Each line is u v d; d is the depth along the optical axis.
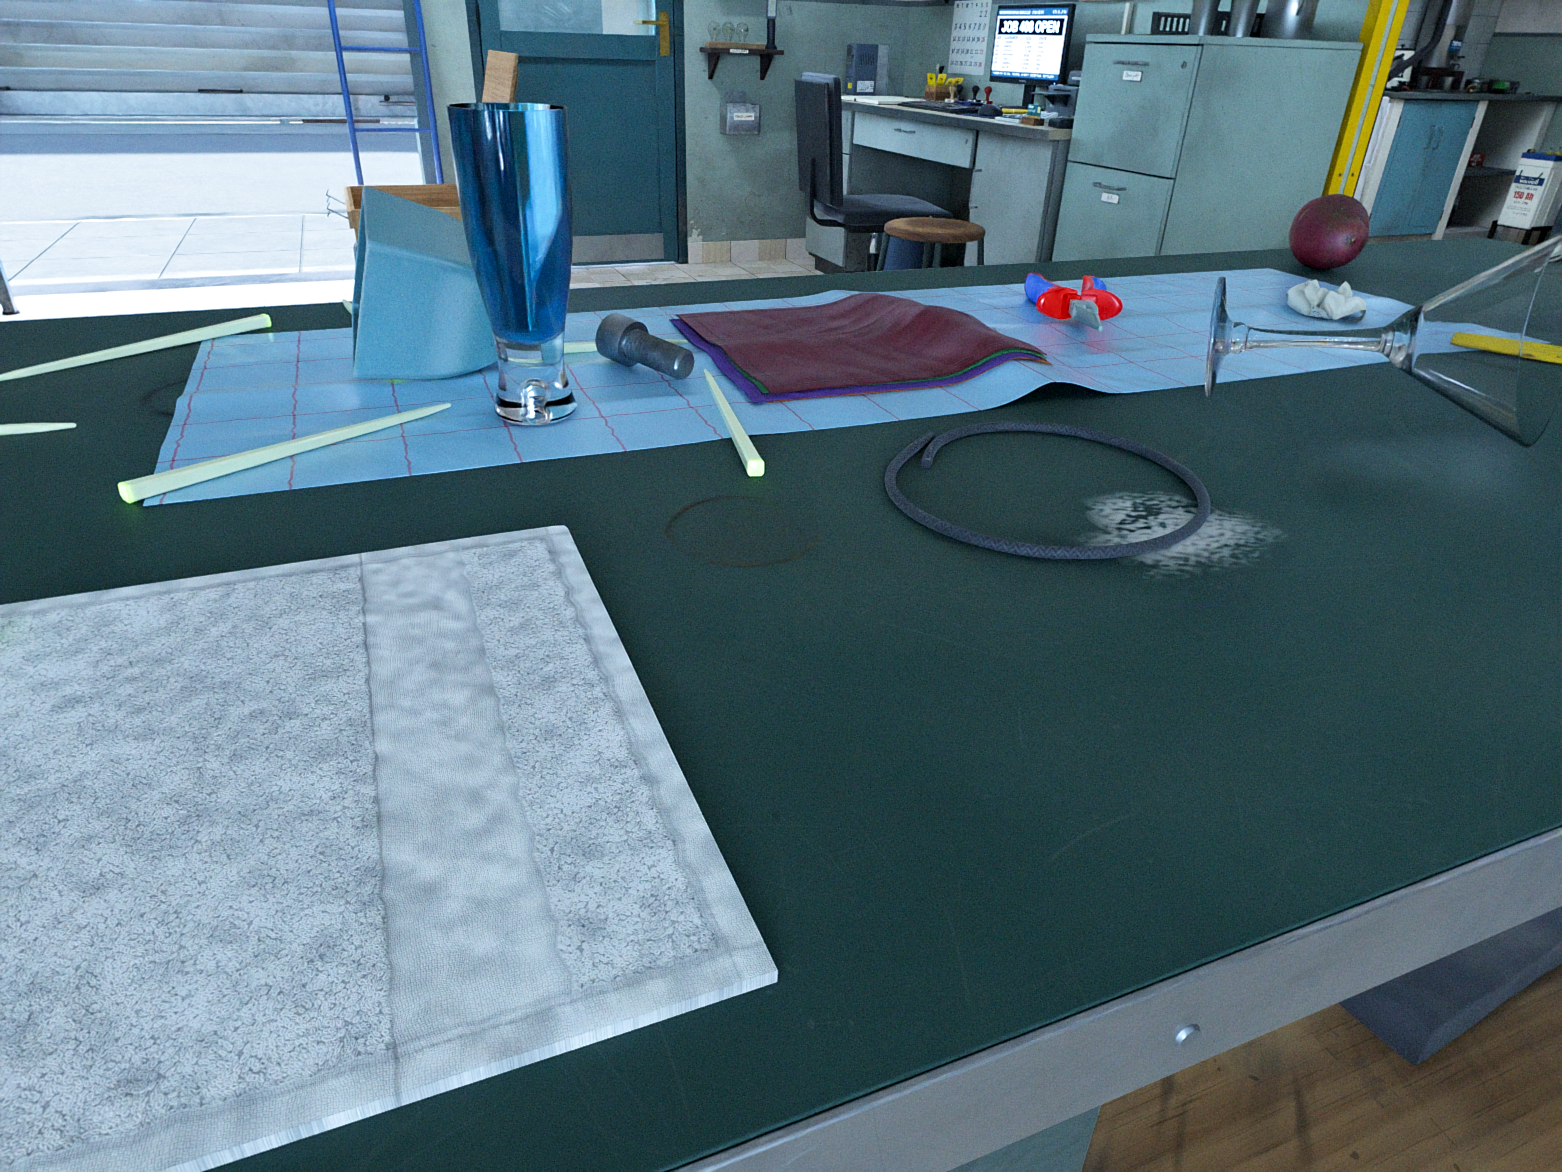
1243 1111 0.843
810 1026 0.218
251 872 0.247
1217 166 2.710
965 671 0.344
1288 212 2.883
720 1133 0.196
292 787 0.275
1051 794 0.288
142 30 3.630
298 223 5.582
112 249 4.798
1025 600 0.389
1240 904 0.253
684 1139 0.195
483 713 0.307
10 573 0.384
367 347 0.575
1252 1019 0.256
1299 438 0.566
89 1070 0.199
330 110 3.964
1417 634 0.376
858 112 4.139
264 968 0.222
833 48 4.714
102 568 0.389
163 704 0.306
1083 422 0.579
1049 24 3.651
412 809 0.269
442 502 0.454
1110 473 0.510
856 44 4.341
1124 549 0.421
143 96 3.716
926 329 0.696
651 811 0.271
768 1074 0.207
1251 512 0.472
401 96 4.036
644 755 0.292
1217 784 0.295
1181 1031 0.243
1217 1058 0.887
